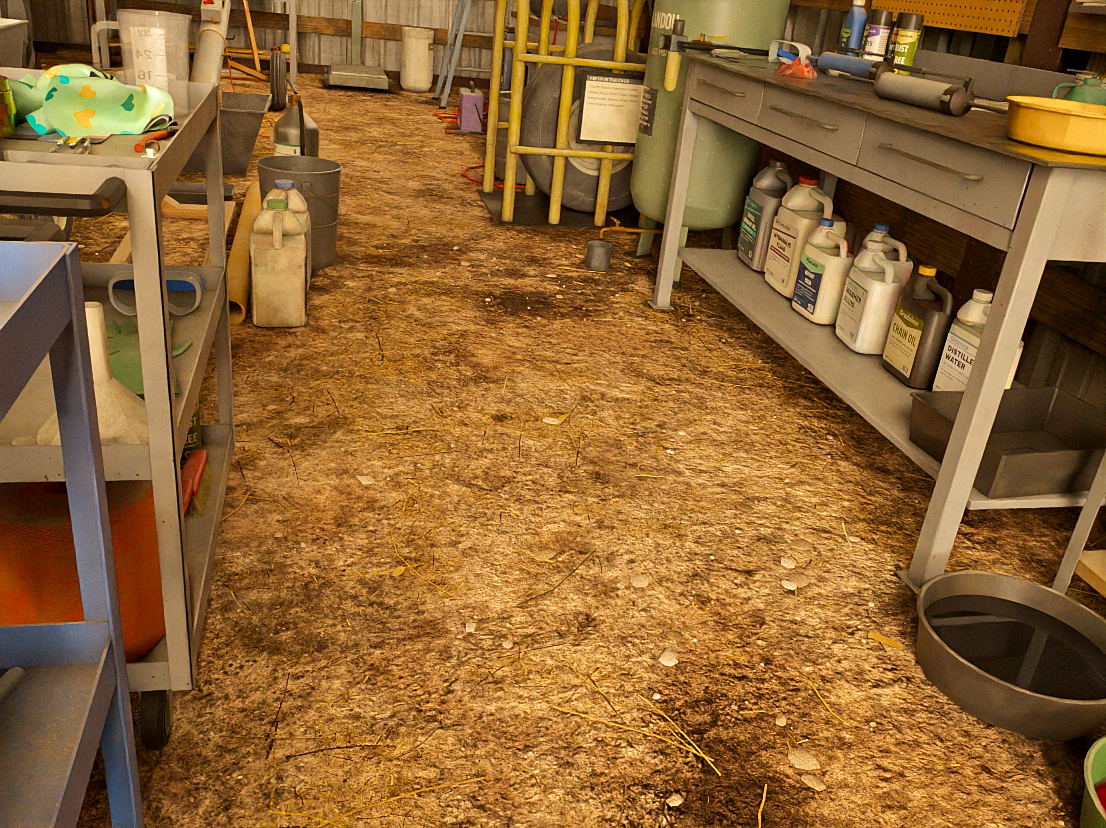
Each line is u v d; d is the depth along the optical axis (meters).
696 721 1.583
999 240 1.775
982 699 1.632
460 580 1.876
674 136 3.640
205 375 2.622
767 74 2.723
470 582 1.873
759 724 1.592
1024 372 2.910
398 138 6.319
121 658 0.871
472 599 1.824
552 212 4.555
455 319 3.239
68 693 0.840
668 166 3.691
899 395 2.418
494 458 2.355
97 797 1.323
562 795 1.411
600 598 1.869
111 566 0.831
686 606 1.874
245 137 4.710
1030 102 1.896
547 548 2.012
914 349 2.437
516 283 3.680
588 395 2.768
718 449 2.531
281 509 2.043
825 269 2.809
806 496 2.342
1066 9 2.479
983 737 1.619
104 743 0.922
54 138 1.348
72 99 1.362
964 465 1.887
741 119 2.866
